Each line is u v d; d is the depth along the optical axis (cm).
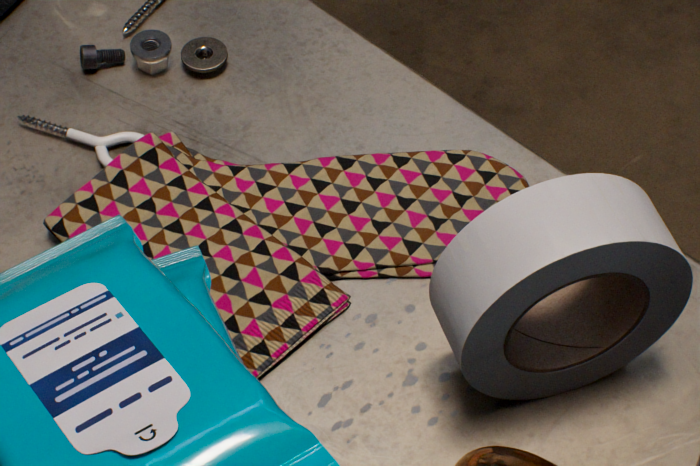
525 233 64.8
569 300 72.3
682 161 200.8
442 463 69.9
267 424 53.7
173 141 80.6
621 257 65.0
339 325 74.6
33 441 53.8
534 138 203.4
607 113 206.1
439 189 79.3
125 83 84.7
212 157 81.3
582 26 216.3
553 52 213.2
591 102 207.3
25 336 57.4
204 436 53.3
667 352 73.5
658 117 205.6
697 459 70.0
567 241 64.0
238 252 76.2
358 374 72.8
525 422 71.2
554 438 70.6
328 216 78.2
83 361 56.2
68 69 85.3
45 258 62.0
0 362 56.7
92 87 84.5
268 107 83.5
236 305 74.6
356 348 73.7
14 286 60.7
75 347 56.7
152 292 58.5
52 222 77.1
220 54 84.9
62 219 77.2
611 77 210.2
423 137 82.1
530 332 71.3
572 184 65.9
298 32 87.1
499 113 206.2
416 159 80.6
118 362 56.0
